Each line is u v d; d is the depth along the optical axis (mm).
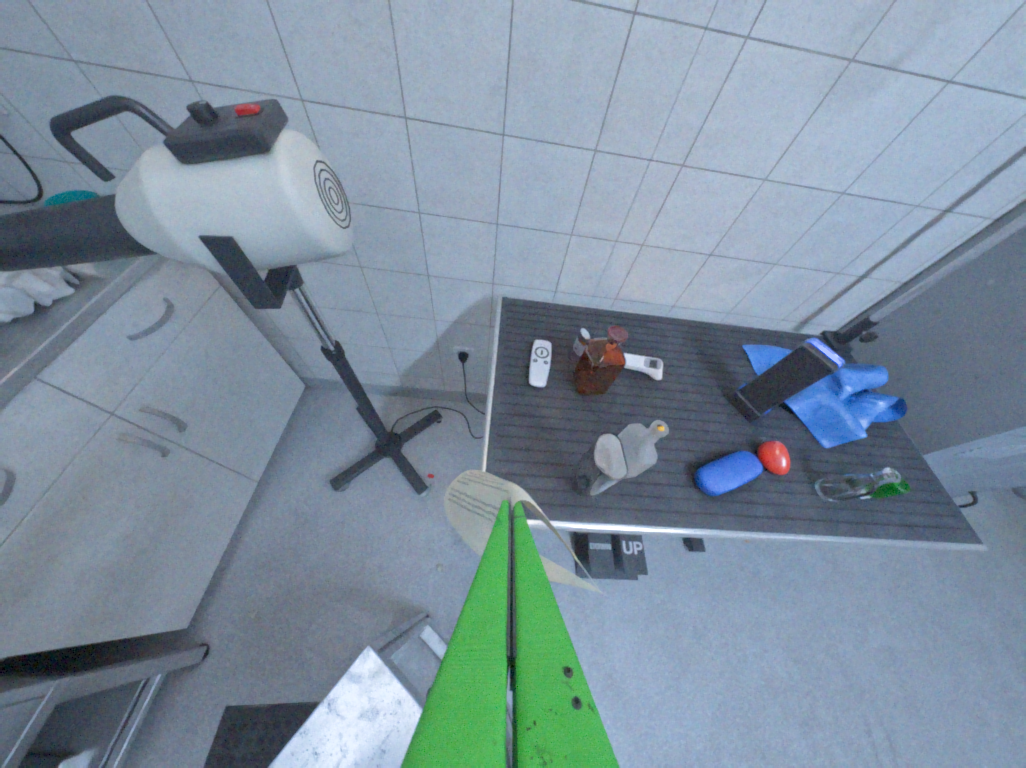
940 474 992
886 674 1232
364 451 1431
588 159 696
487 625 124
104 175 430
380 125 654
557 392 741
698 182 728
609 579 1283
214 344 966
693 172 711
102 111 377
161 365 818
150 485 820
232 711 953
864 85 582
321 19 533
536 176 728
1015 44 534
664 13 516
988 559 1550
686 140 661
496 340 807
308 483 1328
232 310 1019
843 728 1126
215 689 976
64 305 637
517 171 720
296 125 659
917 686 1224
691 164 698
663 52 554
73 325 626
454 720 97
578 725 98
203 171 407
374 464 1406
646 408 750
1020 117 614
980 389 775
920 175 703
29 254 469
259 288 499
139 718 829
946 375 836
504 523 176
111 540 745
